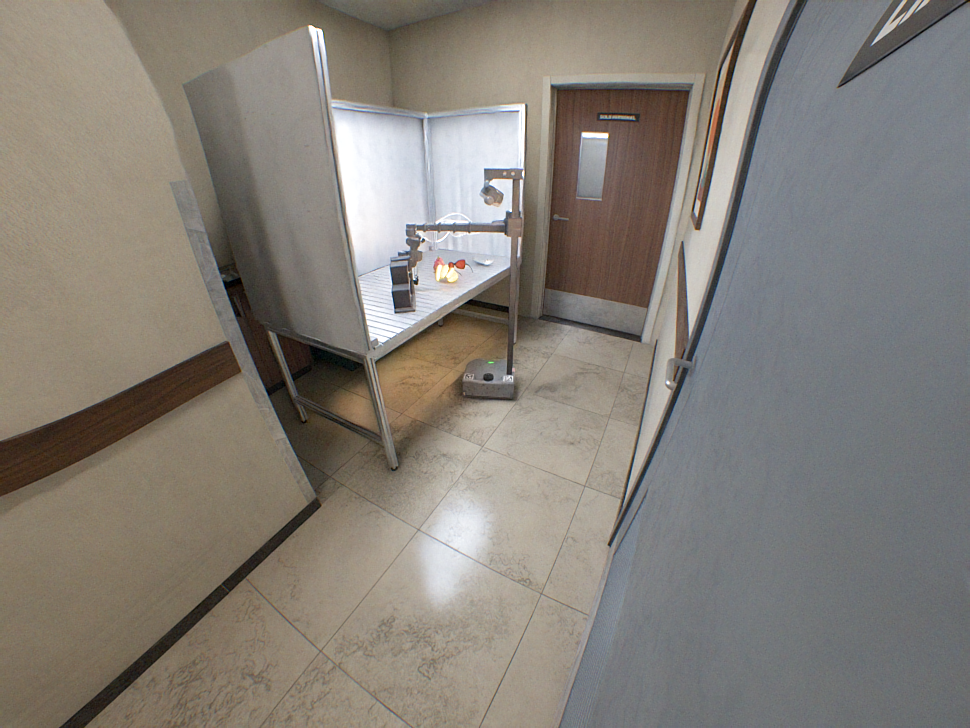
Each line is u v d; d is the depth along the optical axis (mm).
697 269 1144
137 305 726
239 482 1123
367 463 1771
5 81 511
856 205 197
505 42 2191
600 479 1673
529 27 2062
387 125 1999
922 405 122
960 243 127
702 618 266
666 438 866
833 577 140
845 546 139
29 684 730
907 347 135
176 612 970
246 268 1433
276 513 1306
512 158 2164
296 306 1375
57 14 535
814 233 254
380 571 1274
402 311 1633
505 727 837
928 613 104
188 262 811
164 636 943
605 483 1650
